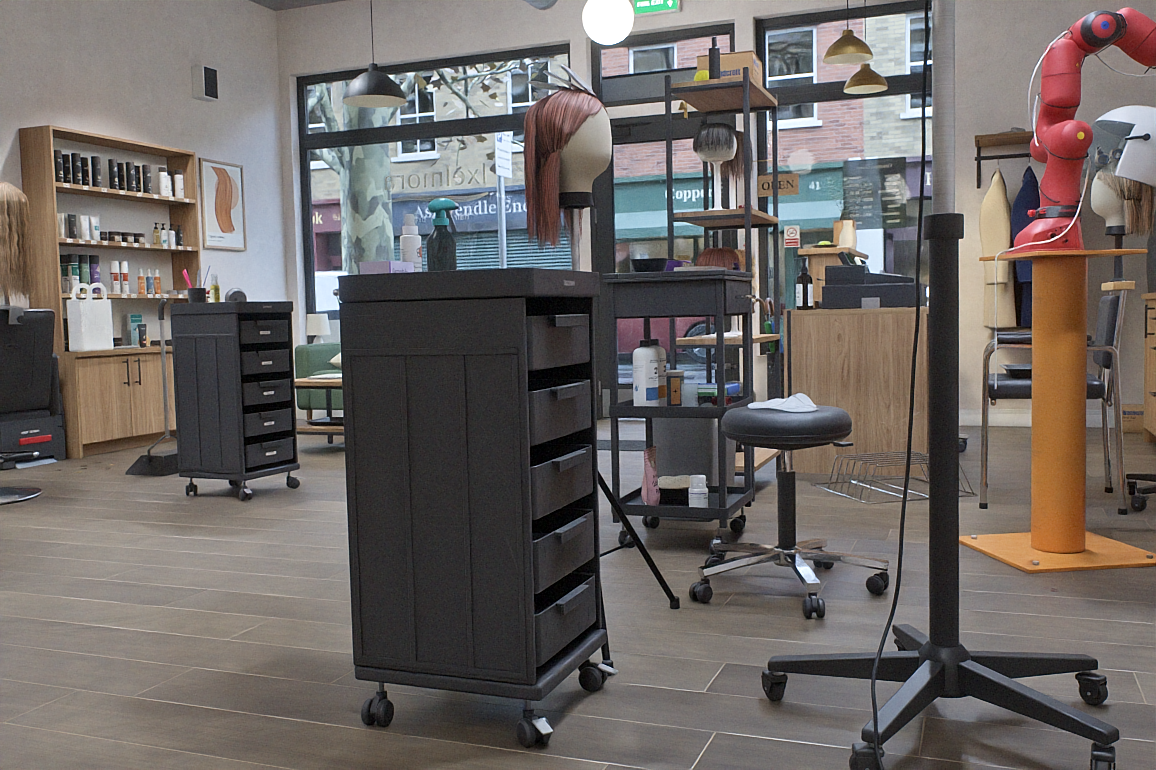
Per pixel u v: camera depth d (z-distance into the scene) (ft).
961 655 6.371
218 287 15.798
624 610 9.087
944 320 6.271
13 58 20.073
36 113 20.560
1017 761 5.919
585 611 6.996
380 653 6.572
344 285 6.453
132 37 22.863
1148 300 18.278
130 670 7.843
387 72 26.783
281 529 12.946
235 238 25.938
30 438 19.185
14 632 8.887
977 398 21.946
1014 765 5.869
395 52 26.276
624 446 19.888
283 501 14.927
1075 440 10.482
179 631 8.799
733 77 13.767
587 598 7.031
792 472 9.492
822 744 6.215
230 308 14.844
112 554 11.785
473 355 6.191
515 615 6.214
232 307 14.827
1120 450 12.529
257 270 26.784
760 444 9.412
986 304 21.443
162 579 10.586
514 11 25.052
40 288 20.267
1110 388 12.628
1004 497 13.859
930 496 6.415
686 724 6.563
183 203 23.545
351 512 6.567
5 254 14.858
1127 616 8.559
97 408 20.592
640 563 10.755
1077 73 10.334
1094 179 13.110
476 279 6.127
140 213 23.050
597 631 7.227
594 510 7.209
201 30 24.867
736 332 15.322
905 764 5.917
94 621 9.156
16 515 14.352
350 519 6.581
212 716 6.893
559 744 6.308
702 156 14.327
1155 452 17.526
